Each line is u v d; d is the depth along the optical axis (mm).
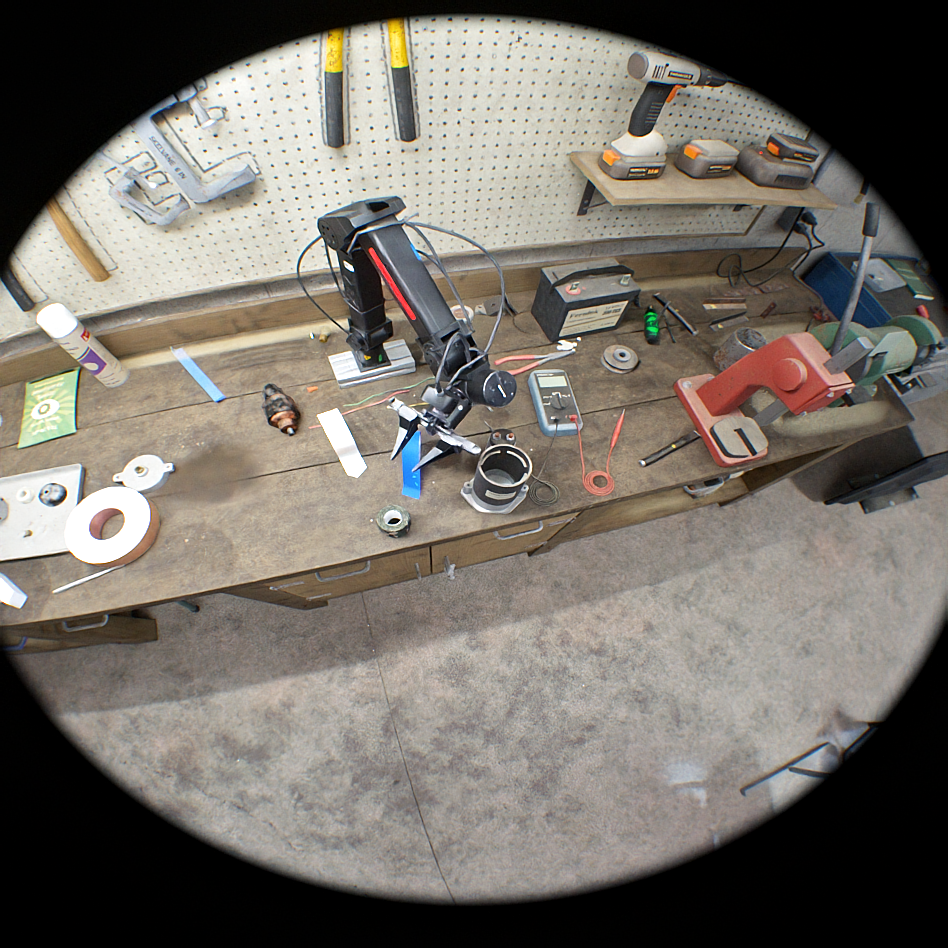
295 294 980
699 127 793
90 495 774
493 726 1428
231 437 896
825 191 1050
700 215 1046
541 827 1278
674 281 1224
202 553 781
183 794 1232
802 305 1231
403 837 1240
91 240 702
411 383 989
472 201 873
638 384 1031
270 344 1017
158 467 832
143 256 777
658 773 1373
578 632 1595
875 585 1737
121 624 1295
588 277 974
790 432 999
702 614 1649
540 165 825
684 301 1186
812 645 1605
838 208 1127
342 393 964
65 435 871
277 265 899
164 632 1487
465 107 679
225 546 790
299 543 804
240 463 869
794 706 1490
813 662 1573
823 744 1405
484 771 1357
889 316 1156
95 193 620
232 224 777
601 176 763
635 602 1659
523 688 1493
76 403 910
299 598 1257
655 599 1668
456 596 1629
